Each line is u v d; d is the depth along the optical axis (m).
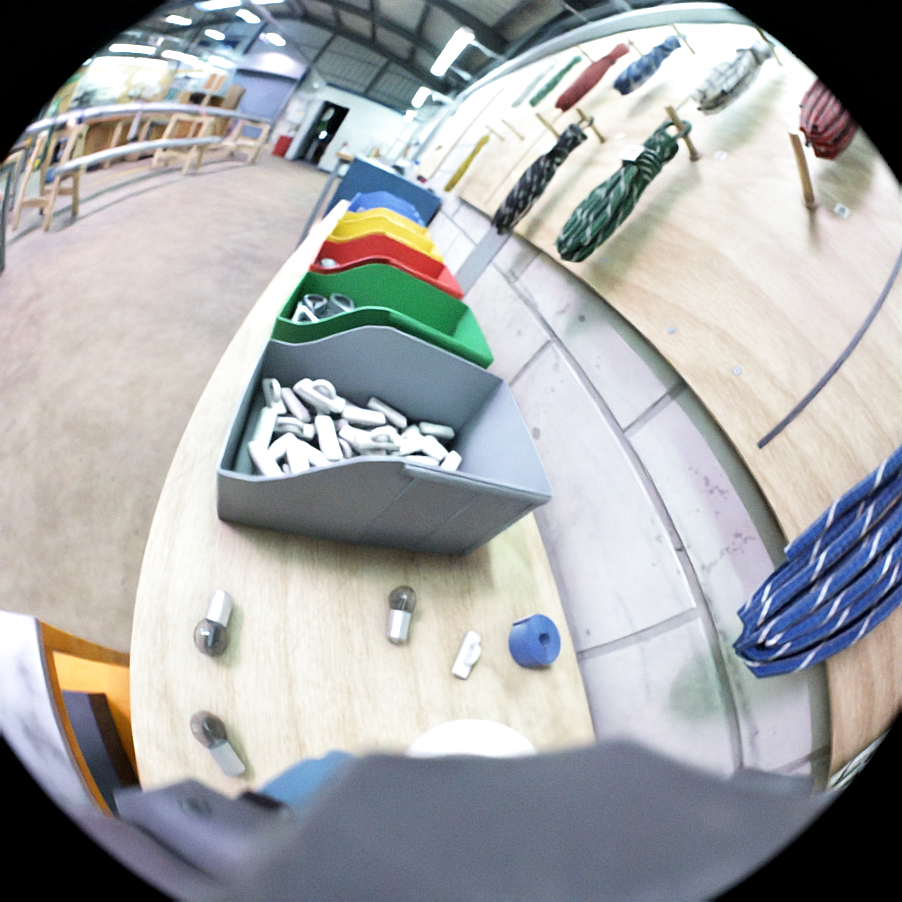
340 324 0.298
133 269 1.044
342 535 0.243
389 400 0.337
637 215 0.350
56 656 0.186
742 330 0.221
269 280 1.684
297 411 0.270
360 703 0.176
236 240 1.776
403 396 0.336
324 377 0.299
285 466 0.240
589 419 0.410
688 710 0.185
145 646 0.116
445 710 0.202
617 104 0.377
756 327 0.206
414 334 0.321
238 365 0.298
